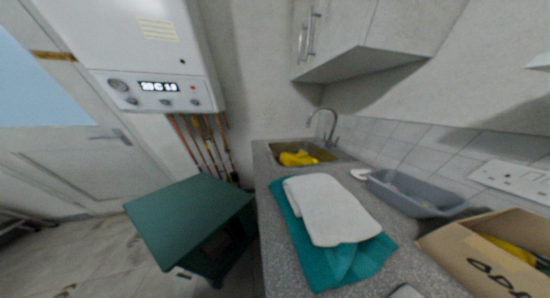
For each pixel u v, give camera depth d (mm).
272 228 299
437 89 376
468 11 307
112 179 959
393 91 488
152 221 500
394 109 494
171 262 373
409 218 332
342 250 208
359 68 492
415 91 425
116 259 818
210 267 565
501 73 279
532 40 245
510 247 189
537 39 241
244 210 641
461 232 202
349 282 189
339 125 802
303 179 353
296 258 242
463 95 332
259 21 625
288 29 669
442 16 309
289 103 918
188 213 539
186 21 405
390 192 345
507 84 274
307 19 496
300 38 497
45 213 985
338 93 779
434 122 392
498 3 271
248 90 801
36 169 784
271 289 201
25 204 903
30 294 665
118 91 462
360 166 610
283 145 1010
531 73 250
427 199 373
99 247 884
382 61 411
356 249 219
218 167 1119
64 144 741
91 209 1066
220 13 579
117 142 802
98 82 441
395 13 282
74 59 555
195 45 444
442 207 339
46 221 982
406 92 449
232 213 542
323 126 981
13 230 930
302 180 347
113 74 434
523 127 265
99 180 939
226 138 967
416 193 395
